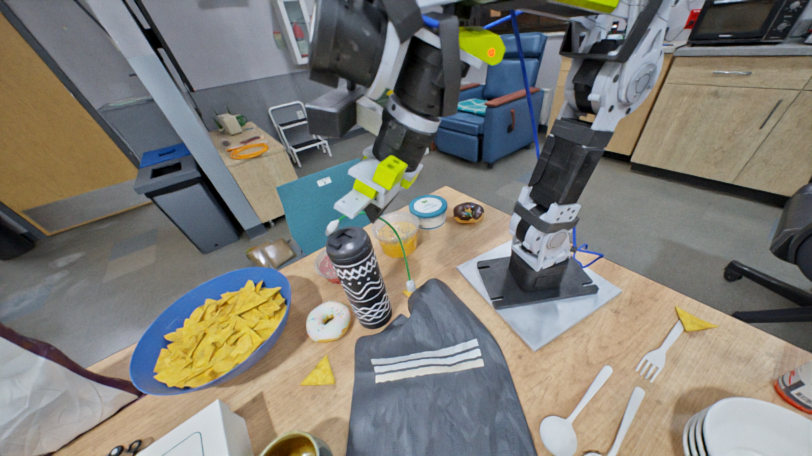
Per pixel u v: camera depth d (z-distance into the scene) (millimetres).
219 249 1996
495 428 353
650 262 1477
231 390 440
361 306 450
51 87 2078
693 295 1290
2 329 318
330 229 381
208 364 420
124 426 413
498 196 2181
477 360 428
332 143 3680
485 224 723
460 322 451
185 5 2316
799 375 335
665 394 373
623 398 375
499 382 398
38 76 2021
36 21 1919
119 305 1639
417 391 406
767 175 1673
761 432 288
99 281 1843
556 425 354
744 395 363
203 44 2489
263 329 460
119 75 2263
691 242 1563
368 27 187
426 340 417
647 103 2046
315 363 462
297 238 994
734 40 1576
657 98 2059
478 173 2542
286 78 3013
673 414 355
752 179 1730
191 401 433
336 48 187
